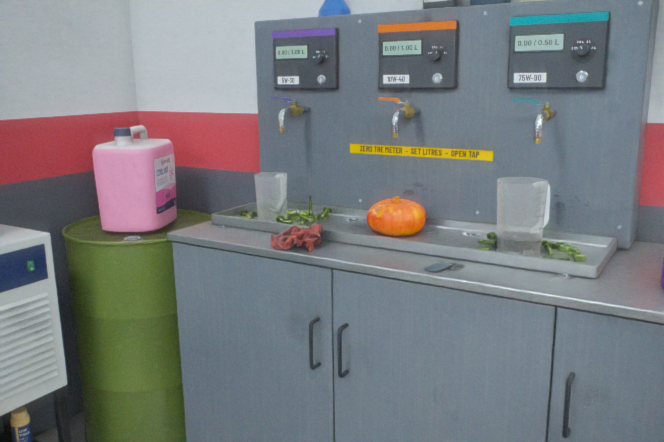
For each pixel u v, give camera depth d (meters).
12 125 2.411
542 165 1.857
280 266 1.845
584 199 1.814
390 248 1.814
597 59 1.700
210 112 2.684
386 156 2.119
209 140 2.718
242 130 2.612
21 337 2.054
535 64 1.787
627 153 1.731
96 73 2.703
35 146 2.500
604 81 1.725
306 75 2.192
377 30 2.046
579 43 1.715
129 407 2.402
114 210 2.377
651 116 1.815
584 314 1.411
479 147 1.945
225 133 2.663
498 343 1.533
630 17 1.662
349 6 2.246
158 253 2.298
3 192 2.409
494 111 1.899
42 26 2.471
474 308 1.548
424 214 1.957
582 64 1.722
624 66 1.692
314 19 2.160
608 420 1.430
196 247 2.011
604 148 1.759
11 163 2.424
